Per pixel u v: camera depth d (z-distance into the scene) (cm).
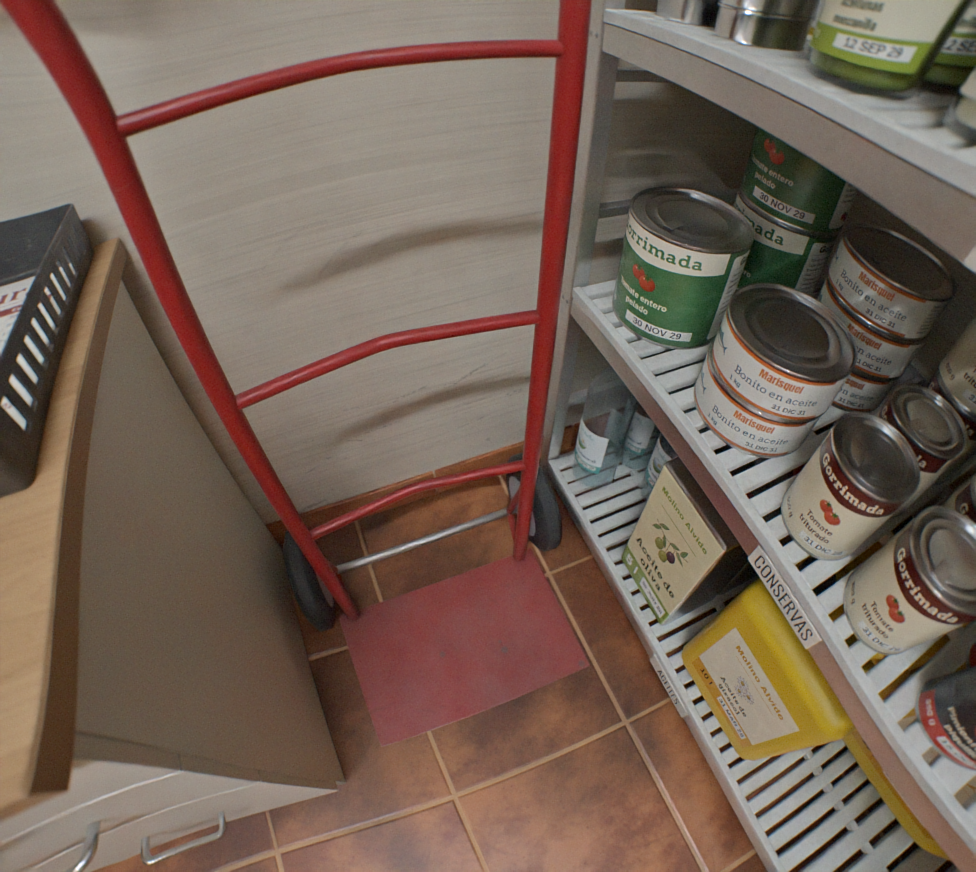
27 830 30.2
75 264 42.4
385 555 96.3
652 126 69.3
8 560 25.7
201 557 57.6
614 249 85.5
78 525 30.0
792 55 36.0
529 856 71.7
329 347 77.5
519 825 75.2
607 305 71.2
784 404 48.7
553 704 89.3
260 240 60.3
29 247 44.1
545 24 52.6
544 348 60.6
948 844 33.8
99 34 36.6
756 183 60.0
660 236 55.7
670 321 62.9
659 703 89.0
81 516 30.7
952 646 40.6
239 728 47.6
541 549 103.2
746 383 50.2
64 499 29.1
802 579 46.3
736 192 72.4
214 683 46.7
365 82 51.0
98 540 34.4
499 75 56.2
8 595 24.3
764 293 54.0
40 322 34.2
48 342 38.0
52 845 36.6
